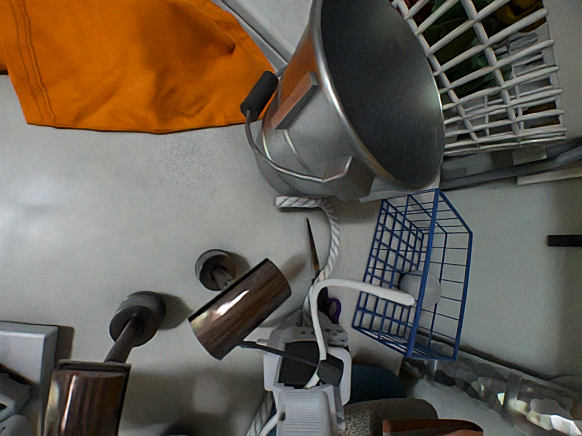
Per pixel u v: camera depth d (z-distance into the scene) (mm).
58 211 126
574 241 268
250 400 193
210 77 178
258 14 220
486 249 386
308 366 94
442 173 561
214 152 188
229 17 188
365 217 300
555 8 123
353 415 150
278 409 77
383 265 319
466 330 351
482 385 245
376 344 303
